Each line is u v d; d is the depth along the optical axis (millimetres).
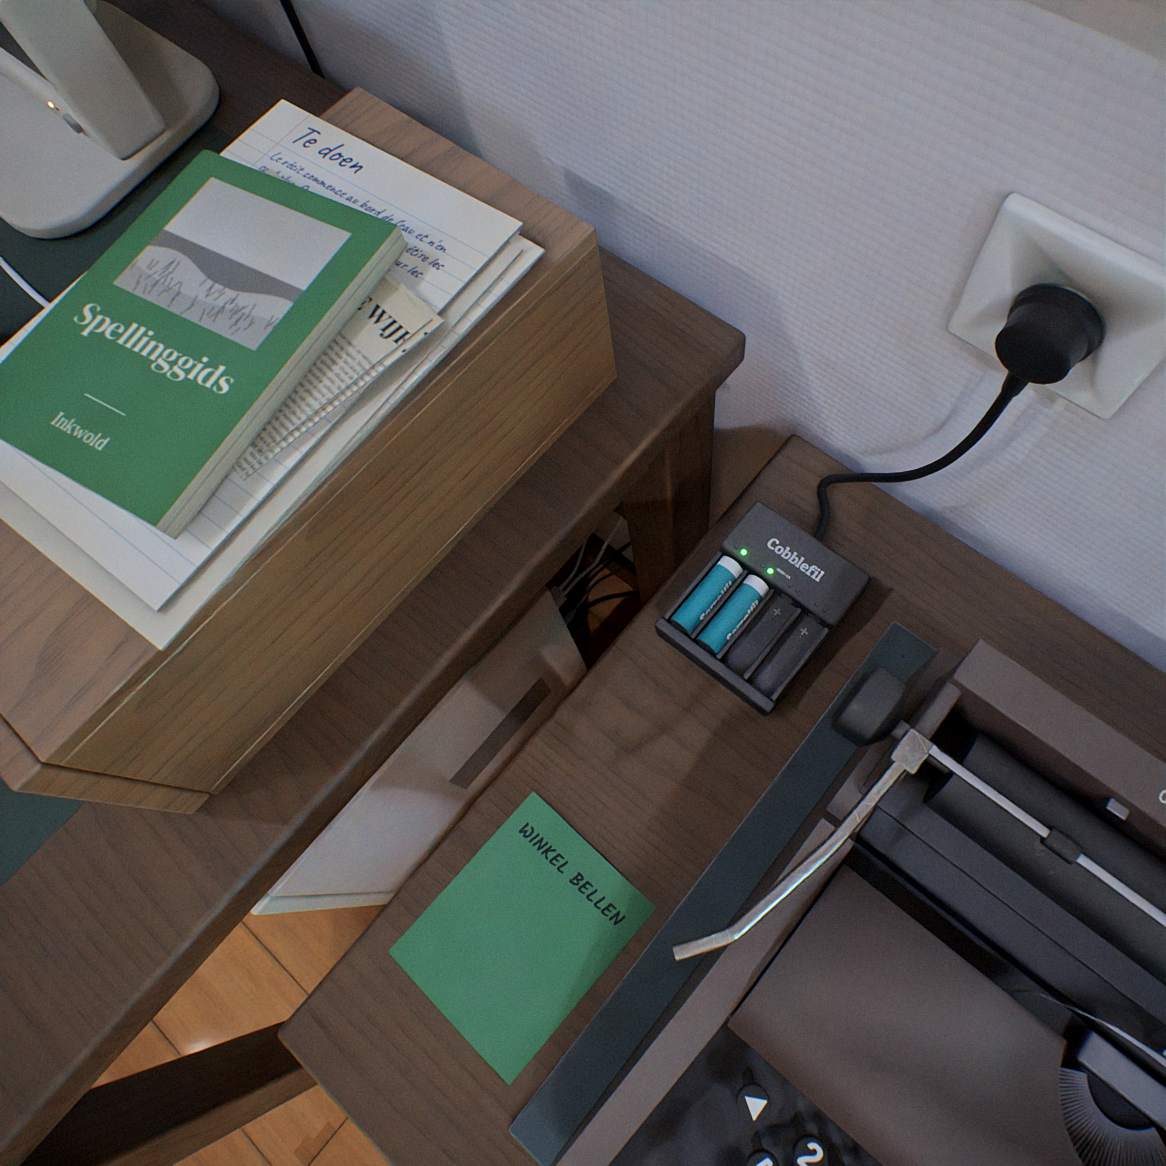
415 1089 402
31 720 291
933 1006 312
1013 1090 300
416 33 504
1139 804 308
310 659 388
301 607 356
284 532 317
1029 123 291
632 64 401
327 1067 408
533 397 408
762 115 371
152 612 292
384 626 422
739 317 510
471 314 337
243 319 314
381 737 404
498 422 396
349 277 318
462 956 422
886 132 334
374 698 408
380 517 364
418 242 348
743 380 566
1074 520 443
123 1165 538
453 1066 404
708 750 456
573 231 362
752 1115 321
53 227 528
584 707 470
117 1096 566
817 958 321
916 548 494
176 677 317
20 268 533
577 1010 411
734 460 675
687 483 630
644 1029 402
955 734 362
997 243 328
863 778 363
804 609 459
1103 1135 318
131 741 318
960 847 344
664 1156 364
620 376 471
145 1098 585
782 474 518
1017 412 409
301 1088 825
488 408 381
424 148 387
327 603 371
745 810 443
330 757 398
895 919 324
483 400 374
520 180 558
